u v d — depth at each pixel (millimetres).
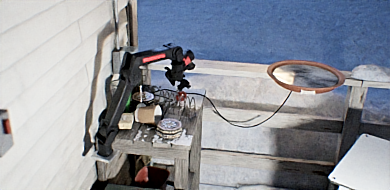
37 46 1453
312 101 3008
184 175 2129
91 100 2019
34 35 1433
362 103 2548
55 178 1710
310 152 2935
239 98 3064
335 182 1647
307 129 2692
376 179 1669
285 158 2828
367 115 2990
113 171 2501
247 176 3002
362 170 1721
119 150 2118
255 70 2551
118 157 2558
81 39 1835
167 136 2072
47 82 1563
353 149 1863
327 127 2669
